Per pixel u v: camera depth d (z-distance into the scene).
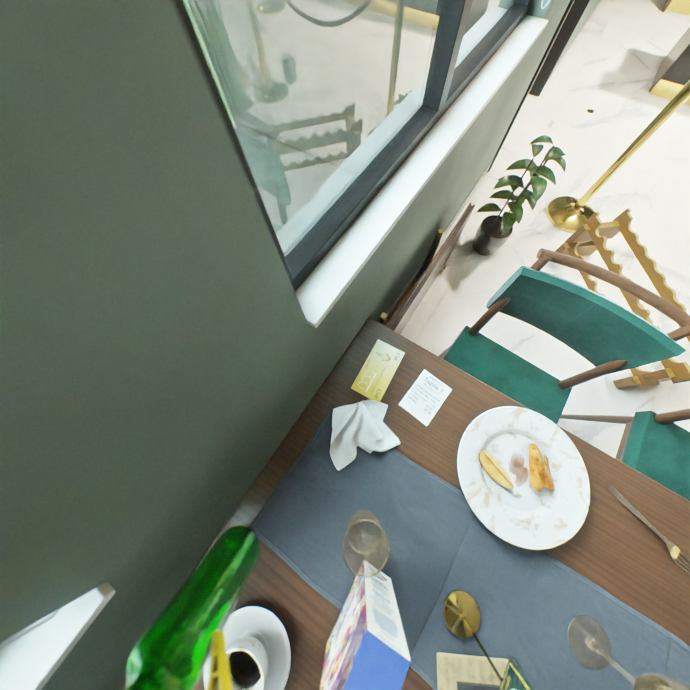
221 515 0.698
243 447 0.574
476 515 0.515
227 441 0.486
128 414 0.256
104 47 0.127
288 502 0.546
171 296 0.229
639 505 0.539
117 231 0.170
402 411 0.610
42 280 0.152
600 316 0.673
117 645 0.544
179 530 0.510
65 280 0.161
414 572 0.503
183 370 0.290
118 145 0.150
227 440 0.484
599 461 0.569
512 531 0.507
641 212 1.788
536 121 2.142
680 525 0.526
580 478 0.538
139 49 0.137
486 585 0.495
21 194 0.129
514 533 0.506
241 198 0.238
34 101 0.118
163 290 0.220
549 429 0.572
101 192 0.154
